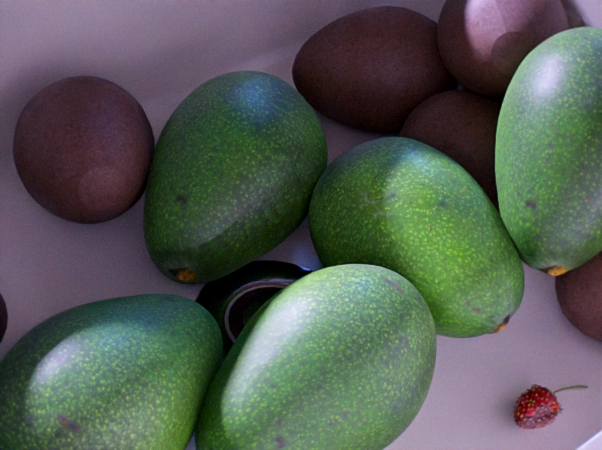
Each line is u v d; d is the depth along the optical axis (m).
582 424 0.489
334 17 0.646
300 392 0.413
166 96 0.594
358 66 0.557
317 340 0.418
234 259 0.492
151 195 0.491
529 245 0.471
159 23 0.571
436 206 0.471
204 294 0.511
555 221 0.463
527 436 0.482
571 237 0.465
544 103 0.466
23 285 0.503
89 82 0.507
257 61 0.621
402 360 0.426
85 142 0.482
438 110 0.533
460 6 0.529
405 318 0.431
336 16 0.646
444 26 0.538
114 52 0.562
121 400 0.396
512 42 0.507
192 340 0.428
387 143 0.497
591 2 0.546
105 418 0.392
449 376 0.499
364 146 0.501
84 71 0.556
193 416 0.423
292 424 0.412
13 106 0.540
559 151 0.460
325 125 0.596
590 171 0.458
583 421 0.491
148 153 0.503
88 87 0.502
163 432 0.406
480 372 0.502
